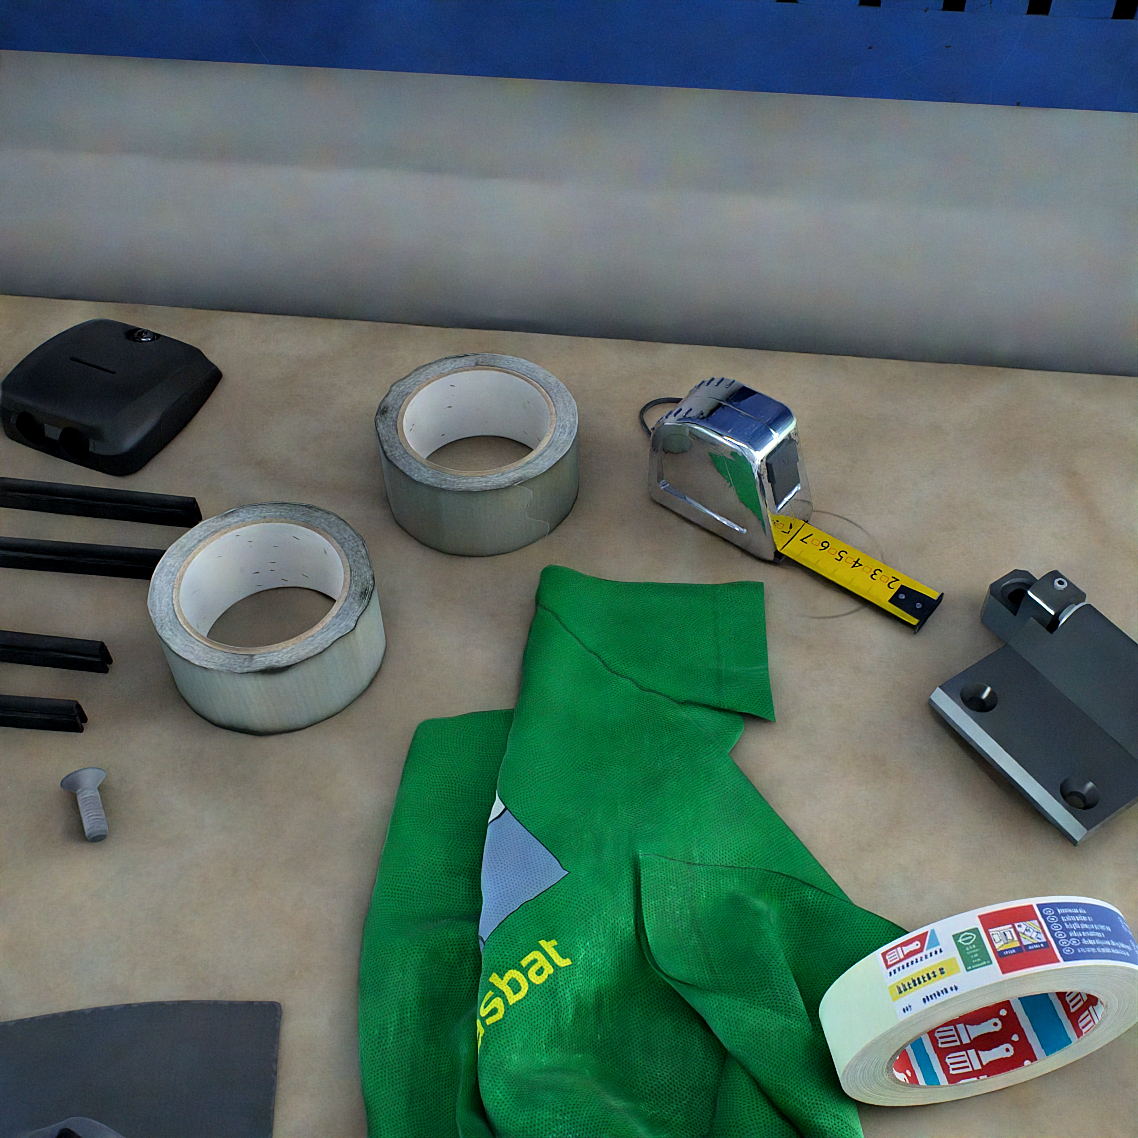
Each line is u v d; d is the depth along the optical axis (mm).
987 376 793
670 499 719
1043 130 701
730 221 767
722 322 821
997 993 448
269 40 691
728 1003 520
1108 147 704
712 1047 539
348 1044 545
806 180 741
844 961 542
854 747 632
